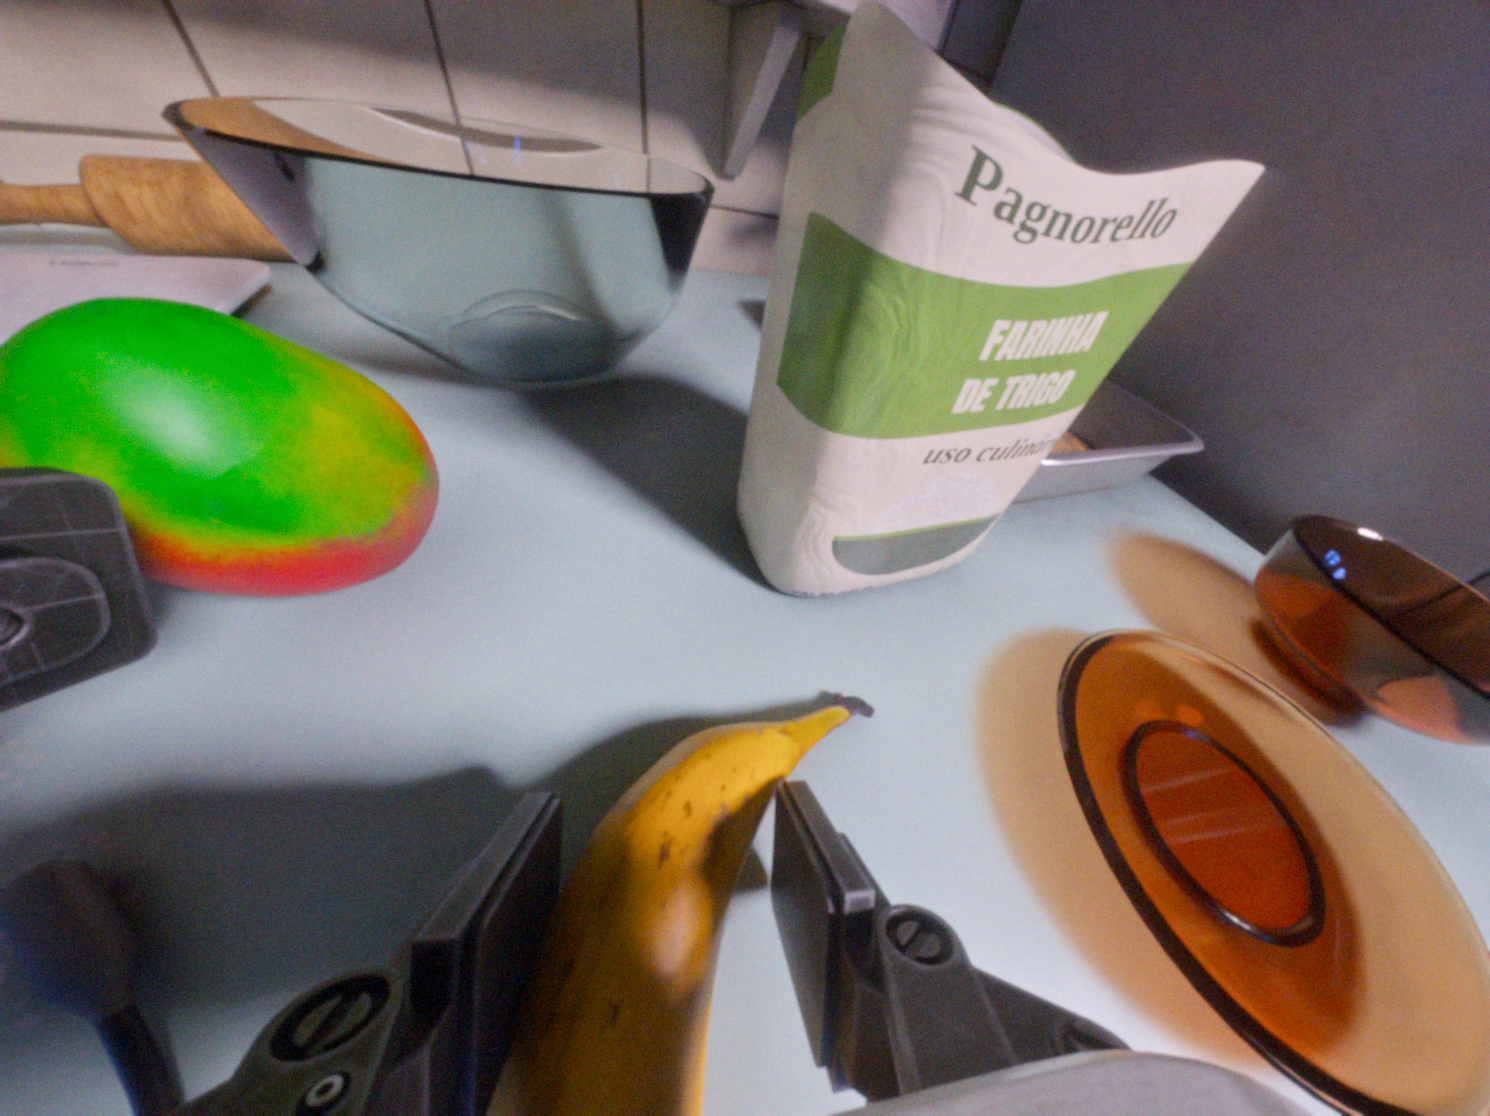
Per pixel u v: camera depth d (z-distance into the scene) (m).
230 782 0.094
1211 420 0.316
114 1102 0.062
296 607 0.124
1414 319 0.222
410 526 0.121
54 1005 0.062
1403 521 0.241
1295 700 0.181
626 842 0.076
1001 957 0.100
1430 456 0.227
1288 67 0.240
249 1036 0.070
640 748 0.117
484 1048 0.051
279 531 0.089
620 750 0.116
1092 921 0.109
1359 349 0.243
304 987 0.076
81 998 0.063
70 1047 0.064
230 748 0.098
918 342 0.089
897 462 0.114
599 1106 0.054
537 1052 0.057
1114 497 0.278
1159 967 0.104
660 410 0.239
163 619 0.114
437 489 0.134
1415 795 0.158
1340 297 0.245
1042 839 0.121
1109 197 0.076
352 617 0.126
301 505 0.090
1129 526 0.256
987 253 0.077
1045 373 0.107
